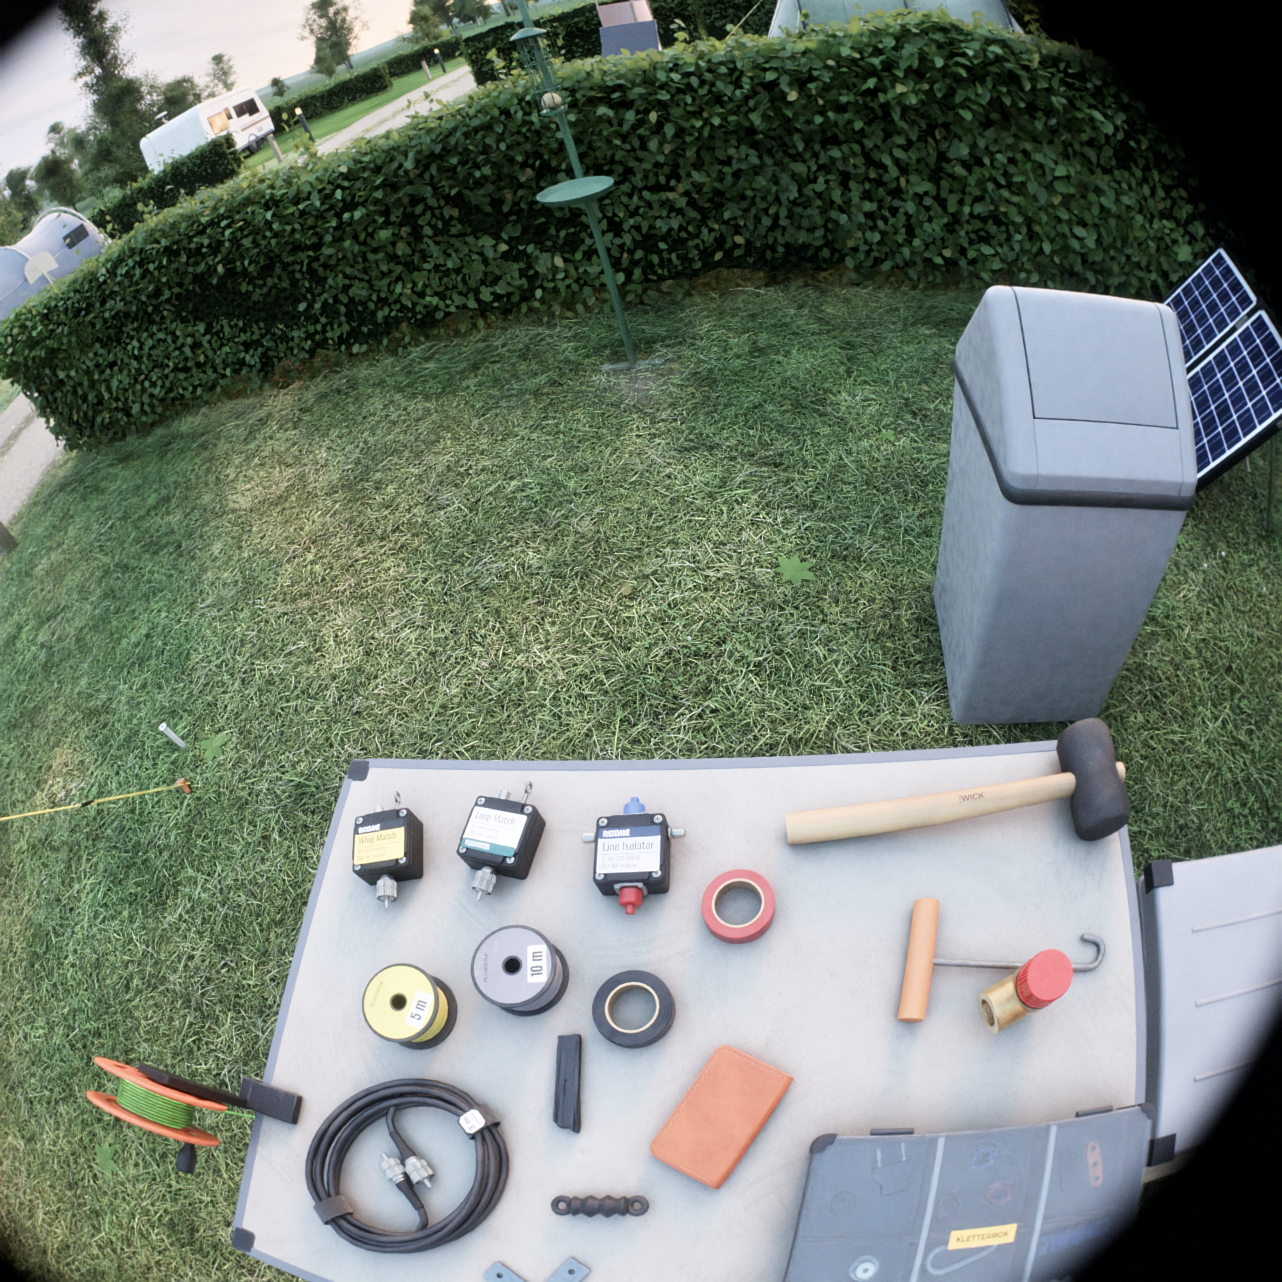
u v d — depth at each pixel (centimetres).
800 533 174.6
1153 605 129.9
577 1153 46.4
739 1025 49.7
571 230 239.3
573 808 65.7
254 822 166.1
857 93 167.5
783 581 166.7
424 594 198.4
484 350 276.1
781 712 145.8
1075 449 78.8
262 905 151.7
